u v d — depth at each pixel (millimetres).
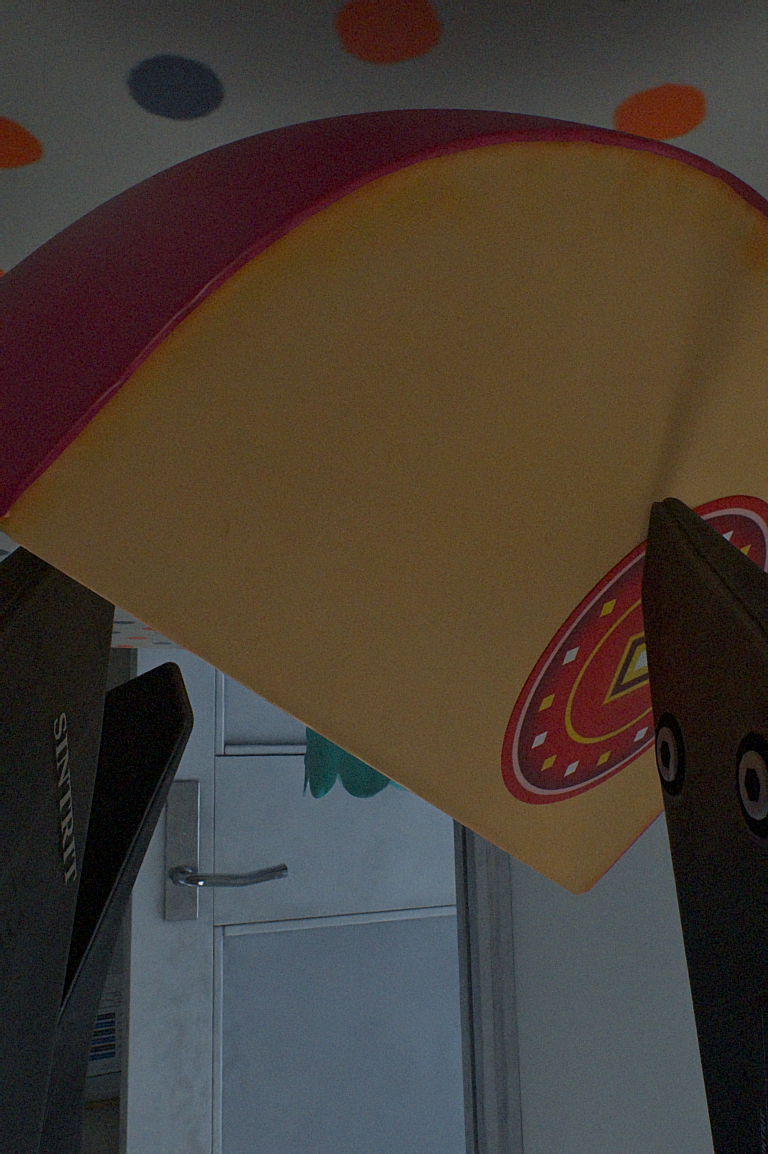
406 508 90
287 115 179
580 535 106
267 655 90
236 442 76
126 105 175
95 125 180
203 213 75
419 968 2413
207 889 1223
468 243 79
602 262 87
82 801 102
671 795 101
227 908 1229
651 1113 773
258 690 92
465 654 106
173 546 78
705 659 92
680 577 98
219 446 76
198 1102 1173
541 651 113
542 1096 901
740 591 87
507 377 88
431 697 107
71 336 74
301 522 84
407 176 72
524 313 86
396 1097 2478
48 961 94
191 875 1164
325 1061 1264
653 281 92
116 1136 2267
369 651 97
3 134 182
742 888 85
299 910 1267
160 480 74
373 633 96
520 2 154
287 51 163
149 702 178
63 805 96
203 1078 1180
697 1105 730
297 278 72
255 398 75
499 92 174
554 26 159
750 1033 84
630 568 114
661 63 168
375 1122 1277
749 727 83
